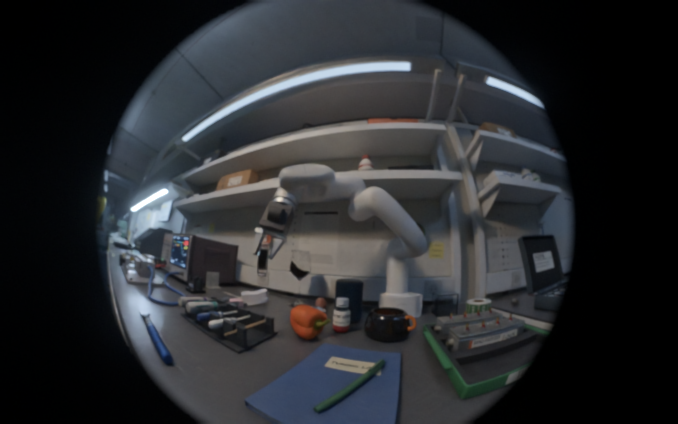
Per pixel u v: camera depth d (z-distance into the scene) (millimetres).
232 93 1568
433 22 569
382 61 519
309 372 175
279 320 412
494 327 176
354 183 543
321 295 725
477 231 618
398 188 671
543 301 193
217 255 698
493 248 597
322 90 1055
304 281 761
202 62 929
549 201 418
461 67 416
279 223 414
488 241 614
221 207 1027
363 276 739
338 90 1052
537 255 306
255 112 1236
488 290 529
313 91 1064
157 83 831
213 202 927
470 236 687
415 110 1141
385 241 754
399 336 296
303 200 871
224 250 749
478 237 609
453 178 525
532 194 459
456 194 757
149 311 187
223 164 949
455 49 778
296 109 1250
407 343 285
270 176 1029
